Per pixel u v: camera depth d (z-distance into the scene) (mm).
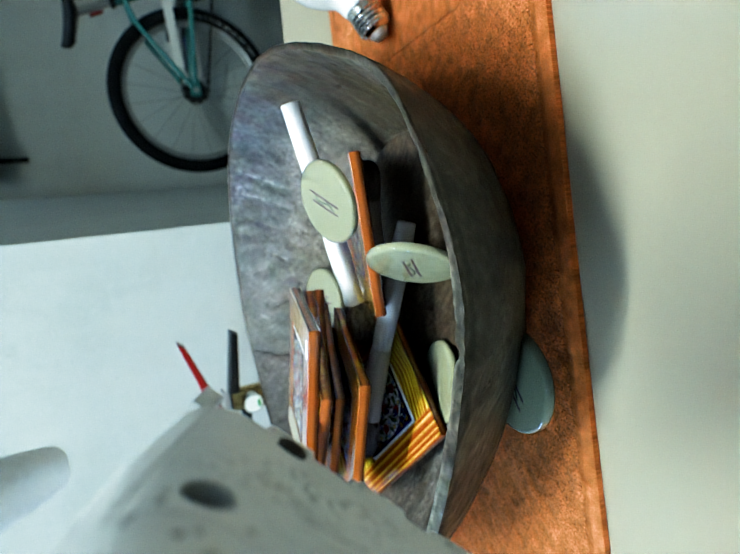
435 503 273
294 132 410
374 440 438
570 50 293
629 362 287
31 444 838
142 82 2357
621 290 285
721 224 234
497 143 350
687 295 252
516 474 382
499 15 332
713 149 233
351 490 103
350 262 429
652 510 287
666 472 276
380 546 83
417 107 249
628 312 283
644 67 256
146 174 2411
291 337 449
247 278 595
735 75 221
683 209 248
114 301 854
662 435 275
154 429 904
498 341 259
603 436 310
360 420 379
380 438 448
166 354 894
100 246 836
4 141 2200
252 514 68
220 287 913
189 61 1992
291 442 105
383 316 420
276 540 66
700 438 257
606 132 280
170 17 1868
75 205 1624
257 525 67
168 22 1867
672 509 276
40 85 2220
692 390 257
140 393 887
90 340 849
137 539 57
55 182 2285
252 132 506
